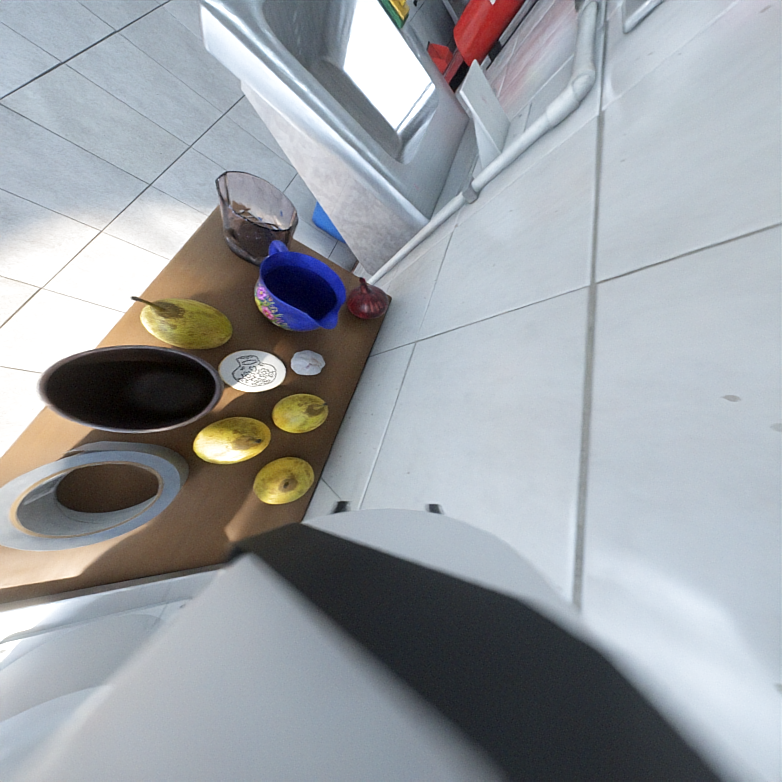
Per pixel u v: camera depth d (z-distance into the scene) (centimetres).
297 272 29.4
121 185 77.8
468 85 31.3
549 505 12.1
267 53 30.2
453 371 22.9
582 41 27.6
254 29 29.5
